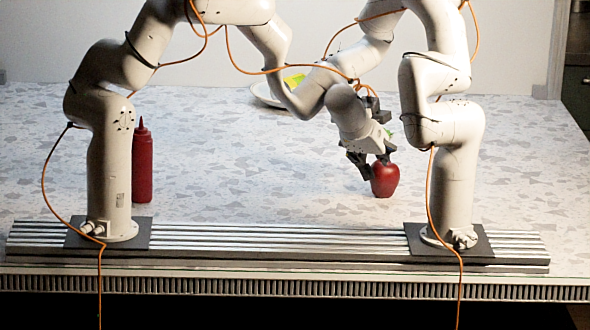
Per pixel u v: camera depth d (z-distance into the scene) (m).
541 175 3.696
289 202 3.452
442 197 3.090
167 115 4.027
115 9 4.200
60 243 3.078
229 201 3.443
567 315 4.078
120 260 3.071
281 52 3.147
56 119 3.957
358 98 3.180
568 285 3.086
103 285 3.047
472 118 3.035
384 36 3.292
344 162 3.728
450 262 3.111
